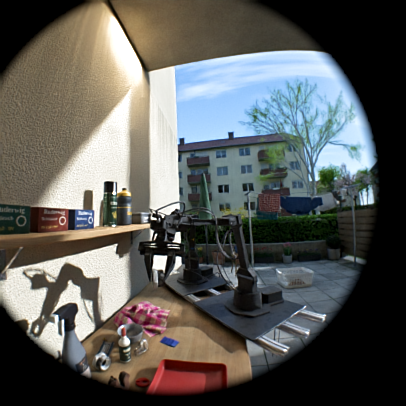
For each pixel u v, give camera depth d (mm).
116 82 1040
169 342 612
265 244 4612
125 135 1128
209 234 5263
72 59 675
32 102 507
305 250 4349
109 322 748
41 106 542
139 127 1358
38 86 525
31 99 503
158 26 1138
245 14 1022
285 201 3643
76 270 655
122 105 1107
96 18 819
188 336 648
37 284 487
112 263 897
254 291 770
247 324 646
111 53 984
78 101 719
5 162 427
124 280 995
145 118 1495
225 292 976
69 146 667
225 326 701
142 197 1330
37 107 526
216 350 555
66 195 642
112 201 741
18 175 464
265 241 4807
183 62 1482
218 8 996
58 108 614
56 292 551
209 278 1227
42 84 540
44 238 353
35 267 490
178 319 779
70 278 620
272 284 2949
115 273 914
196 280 1159
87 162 767
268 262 4337
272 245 4565
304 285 2657
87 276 710
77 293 643
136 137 1293
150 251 559
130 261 1085
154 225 525
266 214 4000
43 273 514
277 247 4536
